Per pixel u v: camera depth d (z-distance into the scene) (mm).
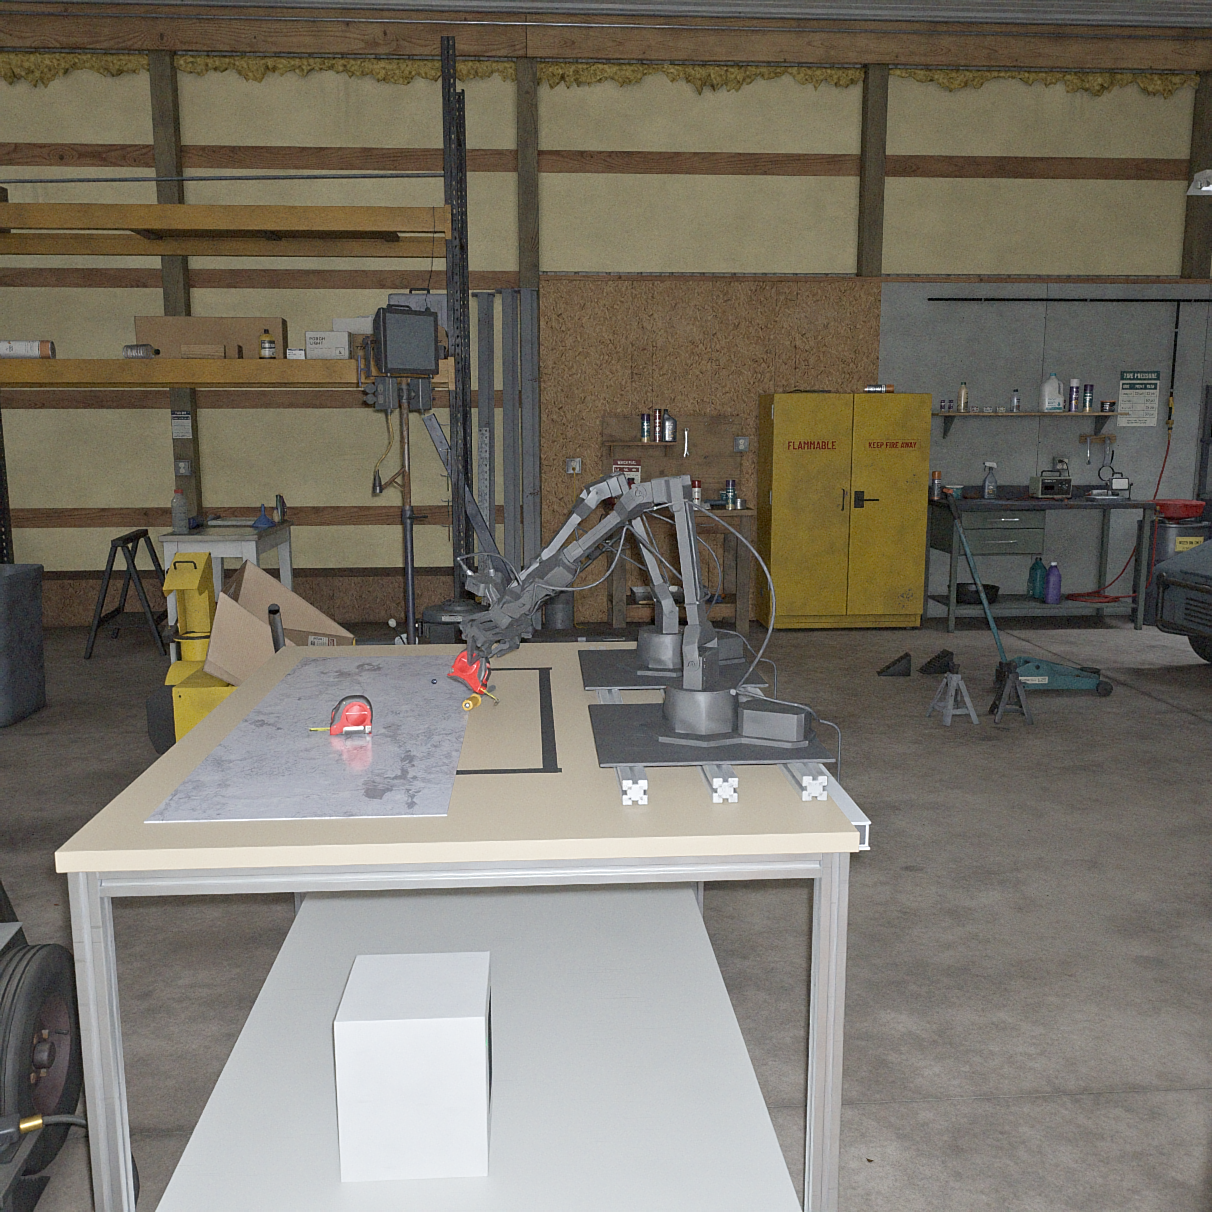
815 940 1674
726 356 8019
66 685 6332
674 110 7872
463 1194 1815
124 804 1737
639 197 7950
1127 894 3514
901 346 8091
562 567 2007
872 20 7695
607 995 2443
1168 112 8104
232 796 1765
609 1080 2128
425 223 6507
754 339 8013
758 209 8019
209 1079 2536
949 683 5502
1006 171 8089
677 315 7949
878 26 7701
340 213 6466
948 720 5455
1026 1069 2568
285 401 8007
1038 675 6018
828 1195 1716
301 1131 1977
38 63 7466
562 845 1588
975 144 8048
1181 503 7913
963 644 7434
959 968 3042
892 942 3194
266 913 3392
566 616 7913
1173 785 4560
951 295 8057
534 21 7546
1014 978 2987
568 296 7877
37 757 4974
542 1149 1927
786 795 1772
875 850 3878
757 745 1882
